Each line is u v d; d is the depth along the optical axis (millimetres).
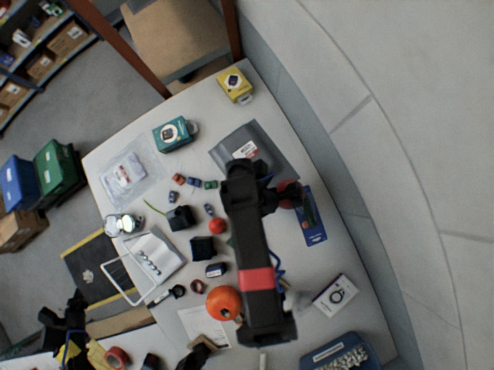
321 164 647
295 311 697
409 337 488
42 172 1411
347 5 202
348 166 471
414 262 349
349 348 572
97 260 1697
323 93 402
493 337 162
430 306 329
